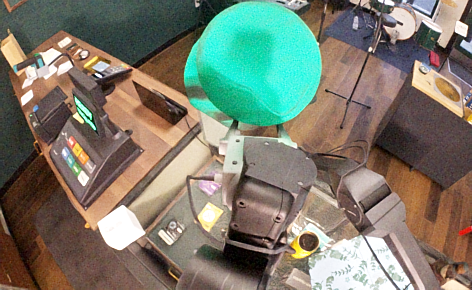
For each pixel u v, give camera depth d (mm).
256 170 164
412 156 1633
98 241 1490
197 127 885
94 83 501
